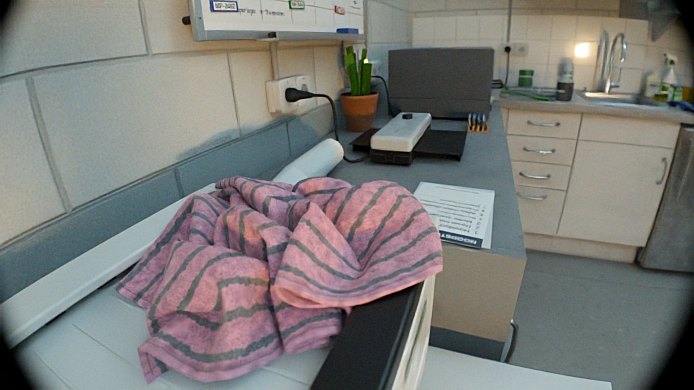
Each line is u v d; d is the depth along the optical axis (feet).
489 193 2.147
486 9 6.554
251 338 0.824
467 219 1.850
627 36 5.646
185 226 1.292
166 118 1.886
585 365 3.845
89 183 1.499
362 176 2.561
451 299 1.742
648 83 5.565
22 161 1.203
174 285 0.910
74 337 0.902
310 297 0.866
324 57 3.673
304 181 1.440
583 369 3.795
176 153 1.983
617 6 5.546
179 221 1.283
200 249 0.953
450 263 1.664
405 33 7.089
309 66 3.384
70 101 1.369
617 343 4.063
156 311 0.899
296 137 3.291
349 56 3.670
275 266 0.970
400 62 4.198
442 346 1.889
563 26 6.077
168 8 1.787
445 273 1.697
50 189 1.327
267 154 2.865
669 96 4.888
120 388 0.754
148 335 0.927
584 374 3.725
